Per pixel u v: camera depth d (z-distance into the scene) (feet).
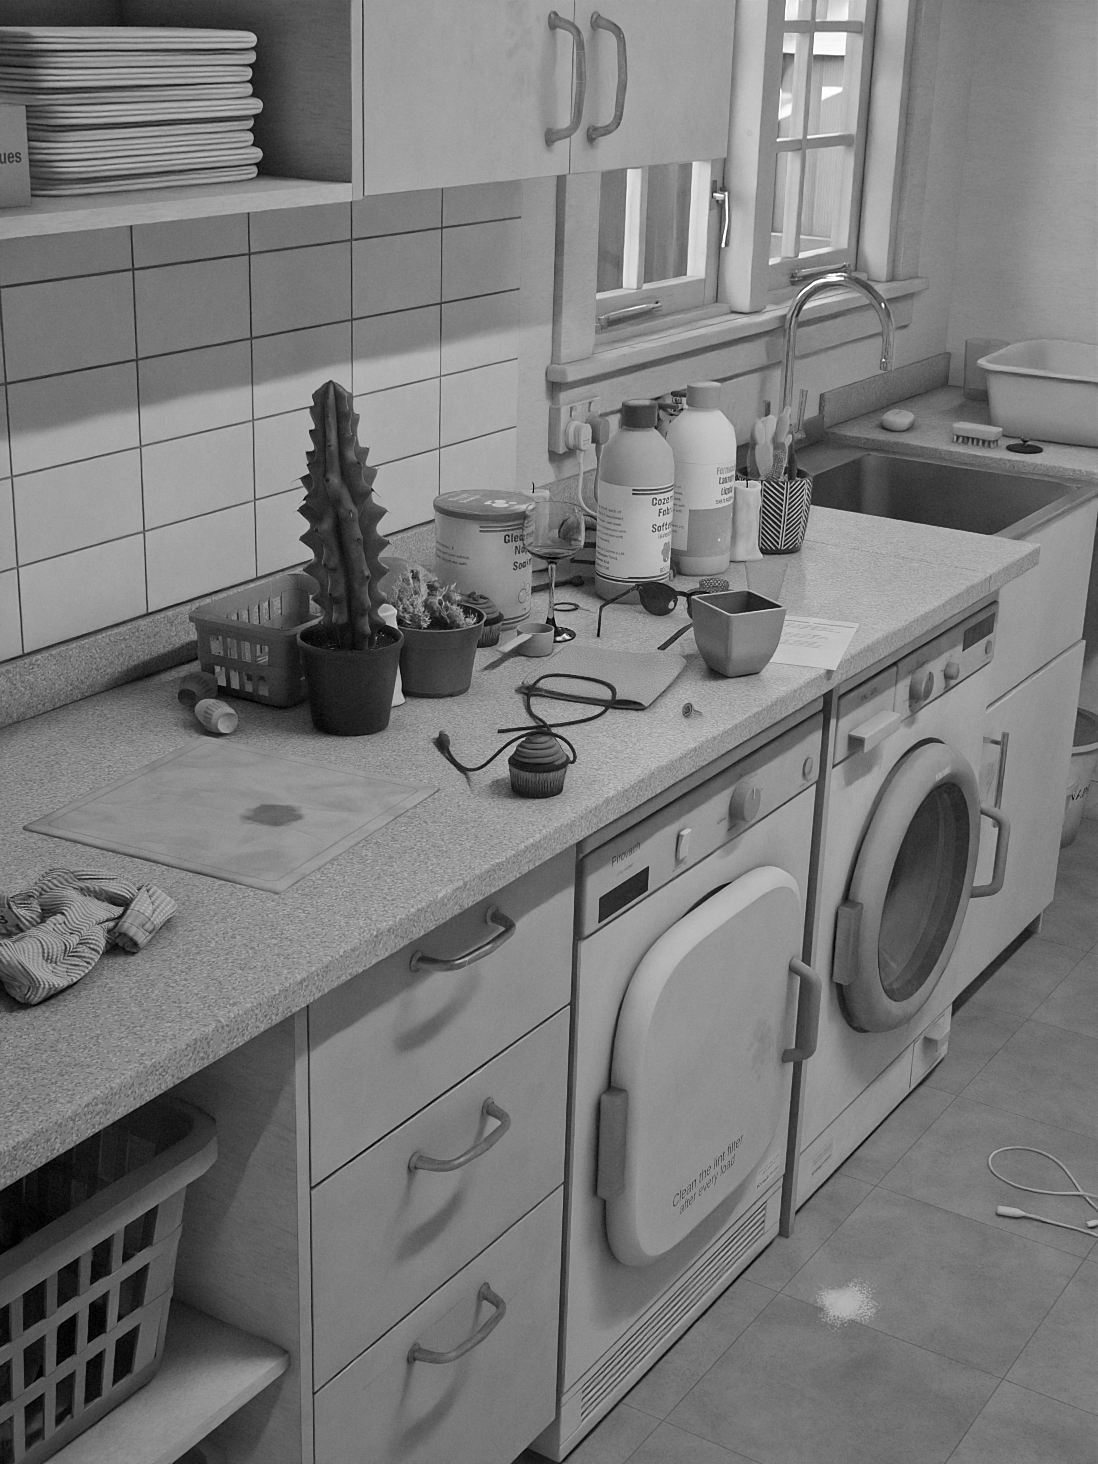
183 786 6.884
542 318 9.952
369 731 7.438
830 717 8.820
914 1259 9.616
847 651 8.559
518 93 7.494
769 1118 8.939
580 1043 7.499
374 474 7.235
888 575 9.700
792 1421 8.500
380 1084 6.352
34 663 7.459
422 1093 6.579
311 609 8.796
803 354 12.413
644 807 7.519
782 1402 8.613
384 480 9.104
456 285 9.254
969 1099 11.028
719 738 7.602
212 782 6.926
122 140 6.266
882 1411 8.577
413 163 7.051
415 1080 6.525
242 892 6.135
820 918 9.305
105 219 5.883
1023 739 11.660
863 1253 9.650
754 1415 8.529
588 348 10.262
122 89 6.239
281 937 5.855
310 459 7.201
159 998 5.485
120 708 7.636
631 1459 8.252
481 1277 7.190
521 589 8.679
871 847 9.472
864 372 13.371
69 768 7.047
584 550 9.448
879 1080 10.507
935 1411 8.587
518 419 9.962
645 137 8.318
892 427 12.888
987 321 14.264
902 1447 8.368
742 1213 9.227
